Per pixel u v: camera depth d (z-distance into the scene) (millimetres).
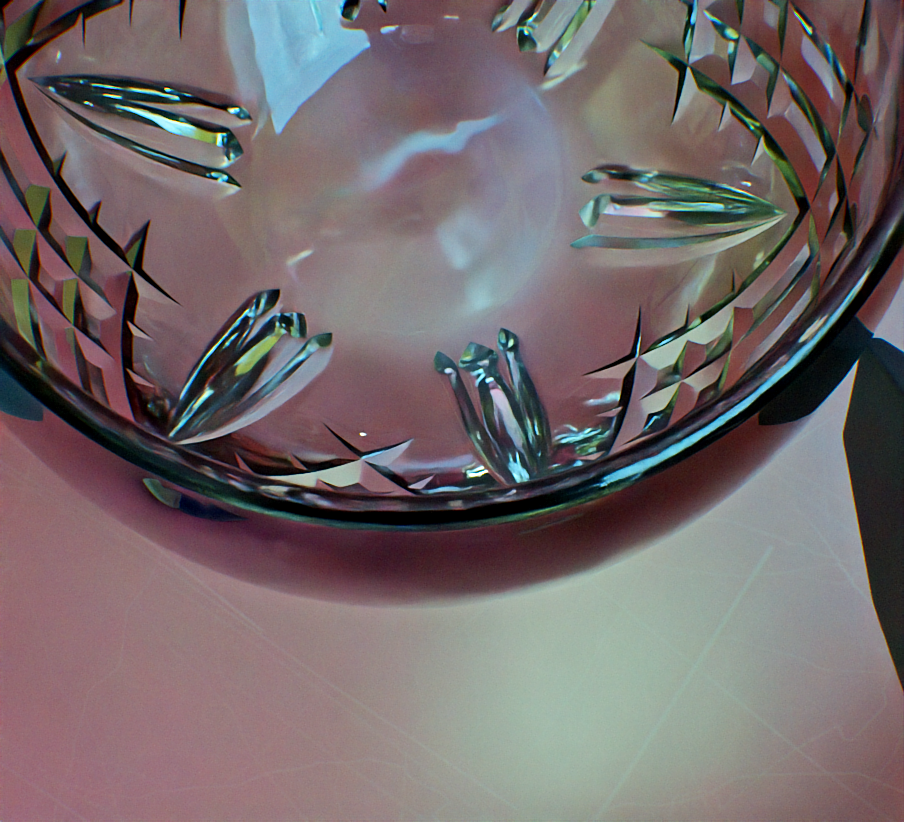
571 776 404
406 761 405
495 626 396
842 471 385
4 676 403
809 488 386
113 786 409
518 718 401
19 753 407
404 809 407
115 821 411
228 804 409
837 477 385
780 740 400
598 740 402
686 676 397
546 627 396
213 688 402
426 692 400
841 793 403
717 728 400
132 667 401
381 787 406
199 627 398
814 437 383
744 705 398
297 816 409
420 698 401
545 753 403
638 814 406
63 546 395
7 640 401
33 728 406
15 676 403
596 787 405
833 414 382
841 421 382
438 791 406
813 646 395
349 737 404
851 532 388
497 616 395
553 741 402
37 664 402
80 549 395
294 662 400
